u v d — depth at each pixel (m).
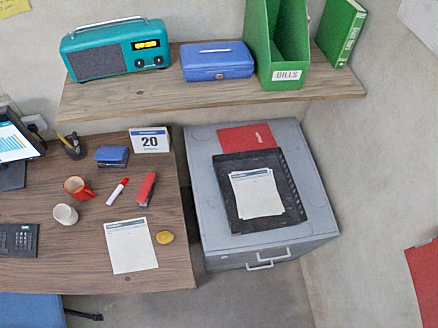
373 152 0.852
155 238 1.018
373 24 0.700
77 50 0.647
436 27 0.481
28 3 0.619
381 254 0.842
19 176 1.113
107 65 0.717
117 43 0.661
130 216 1.059
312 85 0.781
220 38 0.889
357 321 0.977
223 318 1.486
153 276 0.943
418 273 0.513
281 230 1.065
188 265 0.969
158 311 1.496
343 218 1.096
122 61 0.718
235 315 1.497
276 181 1.169
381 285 0.833
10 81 0.874
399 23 0.597
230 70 0.732
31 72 0.865
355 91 0.777
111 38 0.651
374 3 0.660
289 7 0.697
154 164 1.179
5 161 1.027
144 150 1.196
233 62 0.725
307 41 0.653
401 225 0.739
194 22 0.816
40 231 1.005
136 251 0.988
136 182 1.134
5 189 1.078
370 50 0.753
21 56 0.791
